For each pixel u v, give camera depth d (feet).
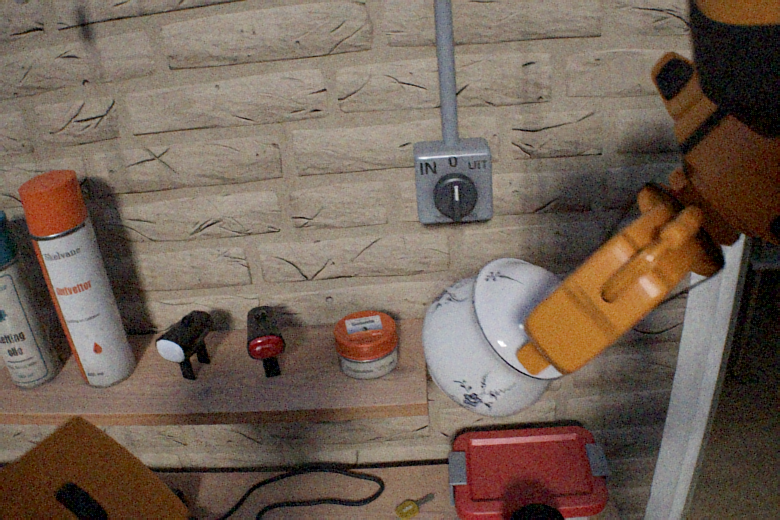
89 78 2.104
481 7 2.003
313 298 2.512
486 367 1.339
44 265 2.057
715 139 0.964
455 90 2.057
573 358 0.995
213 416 2.156
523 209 2.332
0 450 2.971
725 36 0.575
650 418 2.819
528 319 1.031
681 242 0.888
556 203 2.320
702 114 0.998
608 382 2.708
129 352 2.344
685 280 2.473
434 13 1.954
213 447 2.903
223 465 2.949
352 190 2.304
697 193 1.221
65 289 2.088
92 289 2.137
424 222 2.193
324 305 2.533
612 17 2.016
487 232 2.378
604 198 2.315
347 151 2.236
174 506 0.792
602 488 2.344
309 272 2.454
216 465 2.950
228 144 2.221
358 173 2.282
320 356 2.378
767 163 0.910
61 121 2.177
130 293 2.516
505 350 1.300
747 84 0.569
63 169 2.092
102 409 2.185
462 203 2.109
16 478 0.726
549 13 2.011
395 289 2.489
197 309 2.544
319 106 2.158
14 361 2.239
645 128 2.193
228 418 2.159
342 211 2.346
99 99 2.139
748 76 0.563
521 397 1.382
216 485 2.779
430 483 2.715
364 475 2.761
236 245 2.415
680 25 2.017
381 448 2.884
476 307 1.331
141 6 1.989
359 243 2.399
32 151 2.227
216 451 2.915
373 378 2.232
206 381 2.294
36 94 2.129
